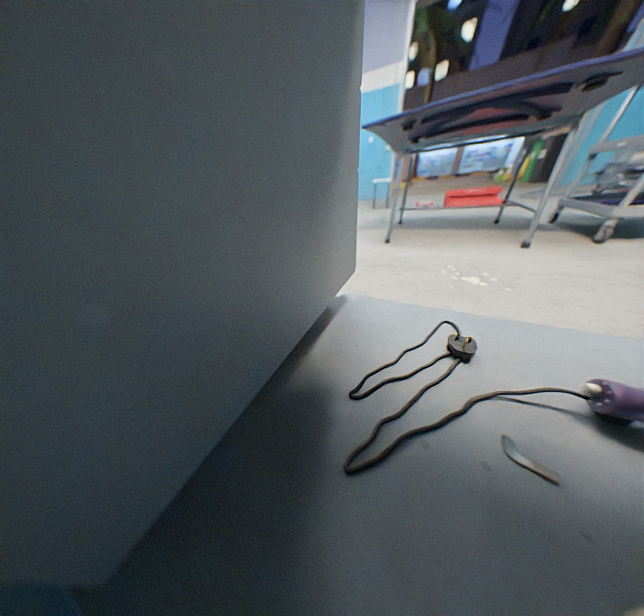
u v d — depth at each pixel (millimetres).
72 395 122
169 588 215
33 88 96
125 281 131
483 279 1057
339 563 216
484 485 259
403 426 320
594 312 776
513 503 246
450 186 7298
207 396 205
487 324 515
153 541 241
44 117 99
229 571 218
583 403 340
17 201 96
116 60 116
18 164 95
